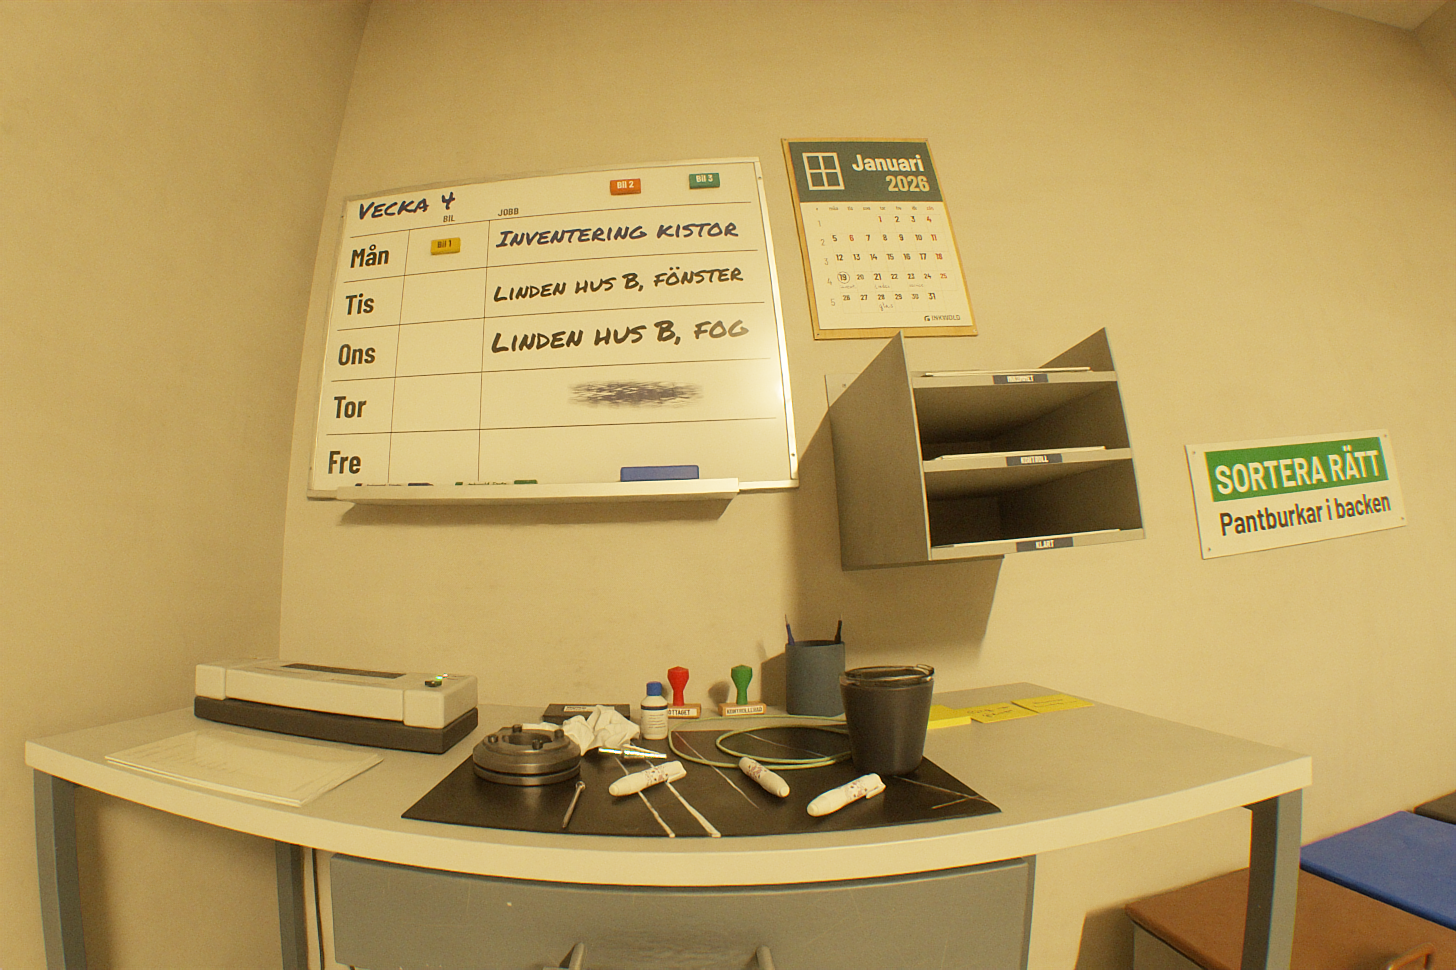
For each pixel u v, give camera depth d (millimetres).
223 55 831
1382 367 762
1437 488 681
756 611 877
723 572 899
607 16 1212
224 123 852
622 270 1033
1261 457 780
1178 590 765
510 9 1260
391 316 1077
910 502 607
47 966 399
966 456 592
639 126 1120
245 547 903
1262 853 298
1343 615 682
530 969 357
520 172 1130
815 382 950
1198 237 899
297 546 1006
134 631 657
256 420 954
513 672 905
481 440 993
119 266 662
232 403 893
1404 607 651
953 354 926
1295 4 992
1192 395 836
